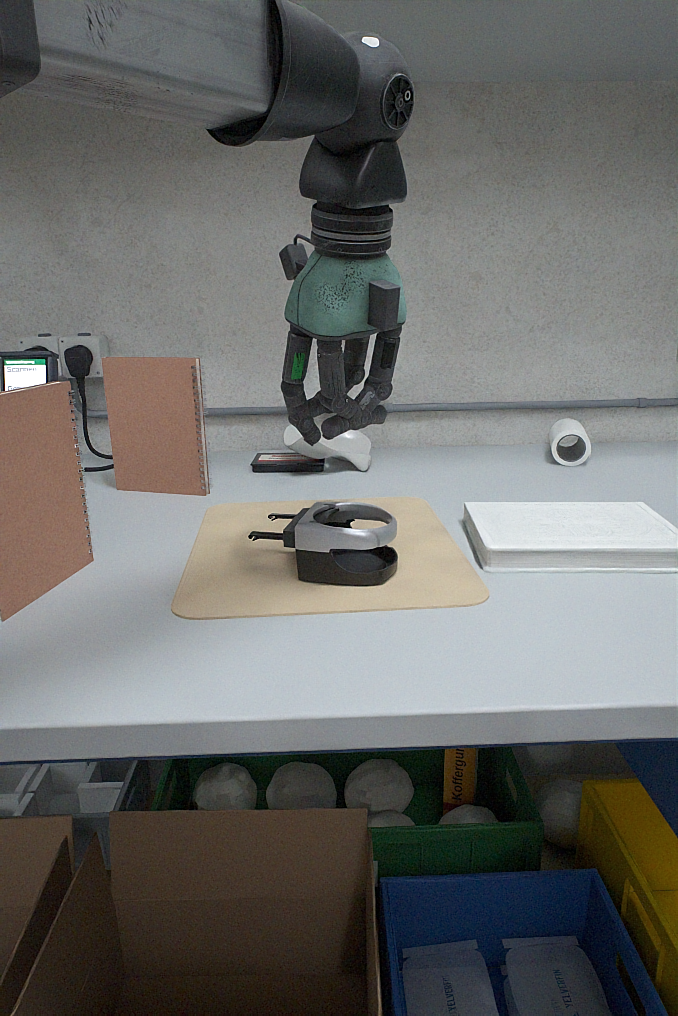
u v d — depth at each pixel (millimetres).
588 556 643
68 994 768
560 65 968
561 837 1139
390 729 437
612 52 920
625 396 1199
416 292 1135
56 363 956
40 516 607
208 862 914
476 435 1210
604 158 1085
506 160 1081
